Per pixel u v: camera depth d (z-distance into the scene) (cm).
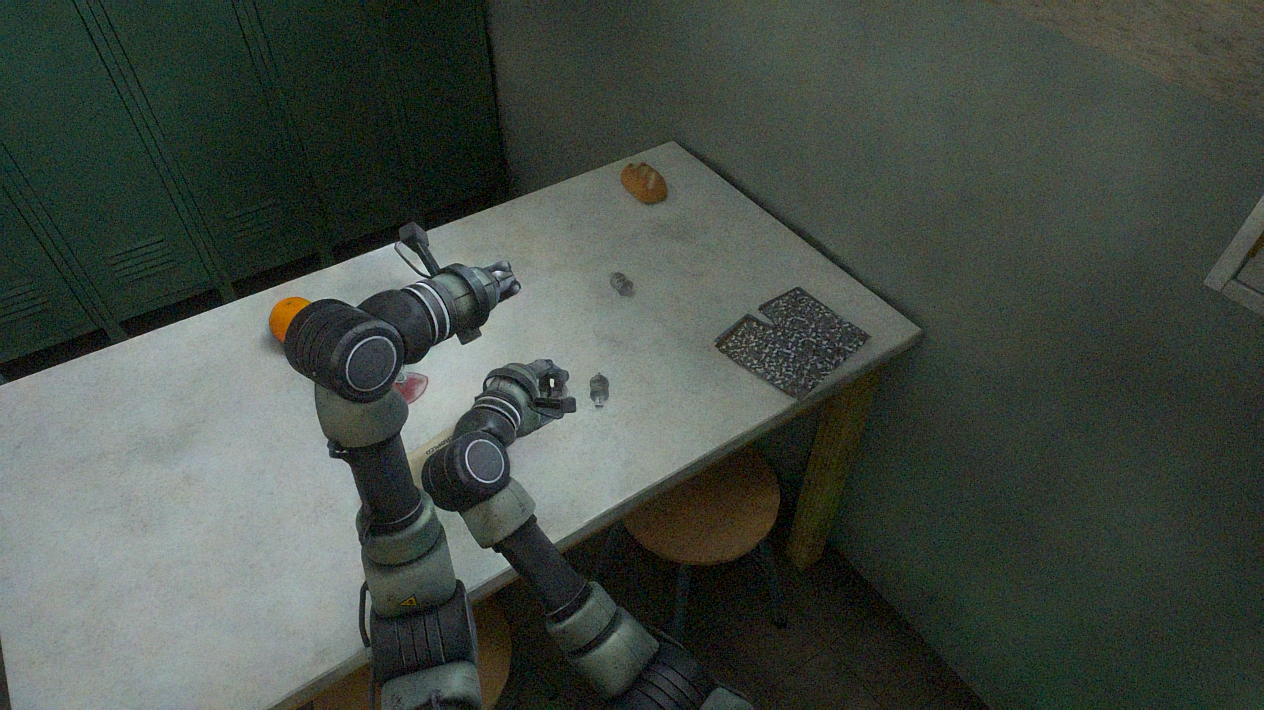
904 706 166.5
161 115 198.3
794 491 196.8
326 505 110.0
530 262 145.6
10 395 122.7
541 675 158.3
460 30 228.8
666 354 130.3
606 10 179.4
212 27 193.2
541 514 109.3
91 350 232.5
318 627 98.1
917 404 146.8
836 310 137.9
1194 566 113.3
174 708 91.6
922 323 137.4
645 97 180.5
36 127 185.4
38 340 214.2
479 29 231.9
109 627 98.0
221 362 127.8
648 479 113.5
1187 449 106.9
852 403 144.5
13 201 191.8
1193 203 93.8
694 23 155.6
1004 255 118.0
